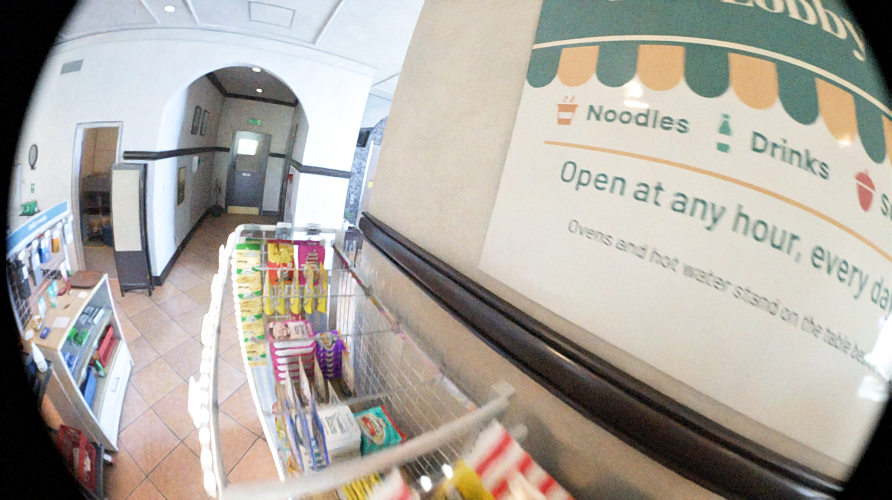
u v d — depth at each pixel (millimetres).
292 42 2219
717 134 253
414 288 820
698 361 267
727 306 246
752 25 153
